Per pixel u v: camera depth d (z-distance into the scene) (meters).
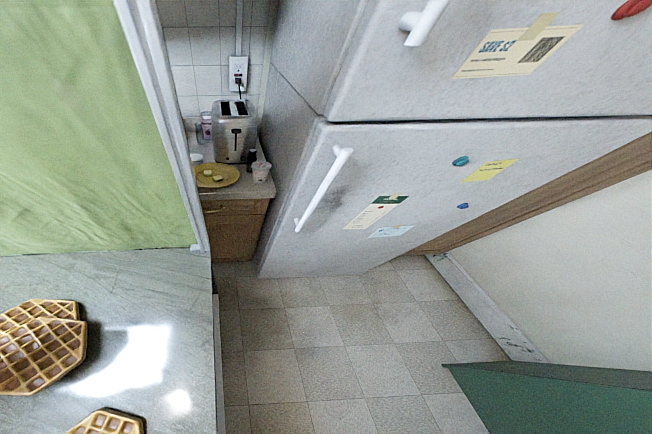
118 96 0.244
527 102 0.365
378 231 0.811
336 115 0.371
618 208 0.798
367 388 1.042
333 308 1.306
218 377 0.893
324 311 1.293
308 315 1.278
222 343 1.177
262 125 0.925
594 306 0.865
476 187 0.583
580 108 0.380
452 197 0.622
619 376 0.702
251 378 1.070
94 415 0.371
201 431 0.370
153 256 0.616
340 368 1.098
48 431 0.371
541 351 1.021
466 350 1.151
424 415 0.975
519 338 1.086
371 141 0.426
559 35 0.281
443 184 0.564
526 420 0.783
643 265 0.758
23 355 0.393
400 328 1.227
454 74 0.319
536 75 0.326
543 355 1.016
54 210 0.435
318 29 0.392
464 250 1.321
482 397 0.917
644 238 0.753
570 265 0.918
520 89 0.345
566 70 0.322
